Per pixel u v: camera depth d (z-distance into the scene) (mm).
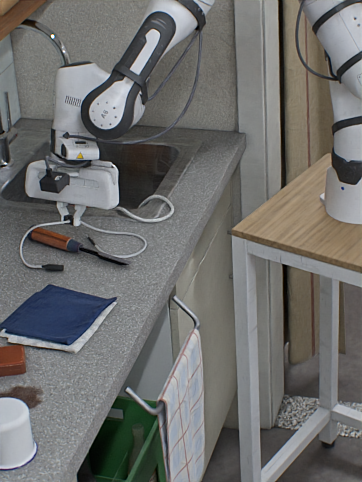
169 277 2234
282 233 2423
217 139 2766
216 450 3153
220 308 2861
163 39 2120
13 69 2878
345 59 2247
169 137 2782
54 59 2852
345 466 3065
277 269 3072
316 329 3356
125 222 2431
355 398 3316
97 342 2050
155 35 2121
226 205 2829
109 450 2579
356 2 2216
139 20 2738
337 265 2326
